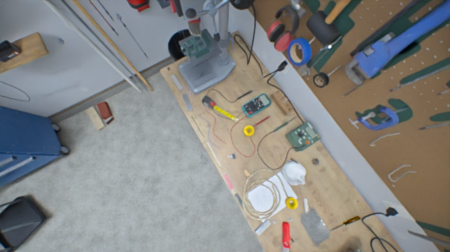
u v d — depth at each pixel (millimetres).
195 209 1732
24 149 1386
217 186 1788
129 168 1816
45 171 1798
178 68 1107
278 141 1004
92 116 1906
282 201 925
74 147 1860
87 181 1779
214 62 1089
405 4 411
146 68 1933
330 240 886
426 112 483
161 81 2061
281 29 753
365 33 510
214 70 1075
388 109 520
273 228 894
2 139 1285
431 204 615
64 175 1790
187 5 569
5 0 943
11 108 1502
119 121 1936
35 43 1109
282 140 1006
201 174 1814
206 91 1072
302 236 888
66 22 1116
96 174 1797
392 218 855
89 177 1789
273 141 1004
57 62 1363
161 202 1742
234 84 1086
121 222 1694
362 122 618
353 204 929
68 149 1836
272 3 770
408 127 543
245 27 1122
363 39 522
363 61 489
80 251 1633
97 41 1383
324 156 987
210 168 1830
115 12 1272
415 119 515
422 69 443
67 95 1682
